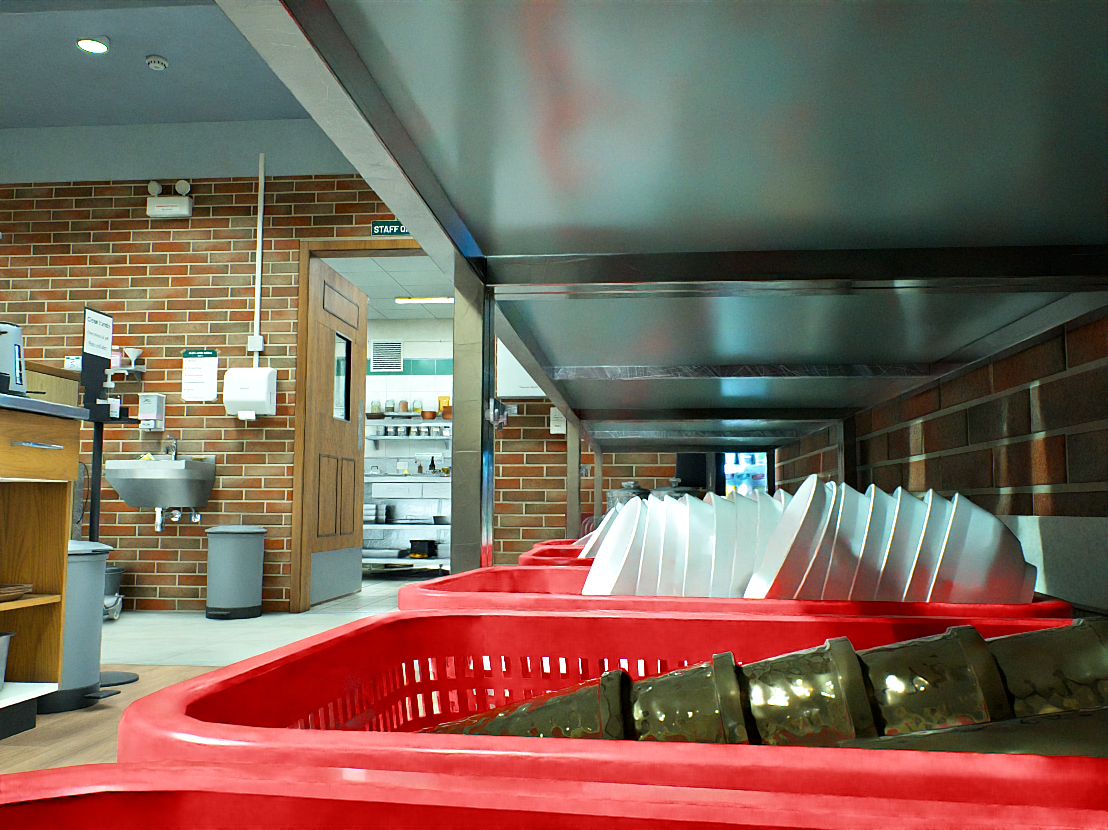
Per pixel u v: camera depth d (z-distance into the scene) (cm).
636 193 73.0
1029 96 55.5
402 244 559.4
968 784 18.2
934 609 49.3
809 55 50.6
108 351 351.0
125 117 572.3
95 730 260.6
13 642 268.0
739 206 76.0
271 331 563.6
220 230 571.8
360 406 672.0
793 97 55.8
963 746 41.5
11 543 270.6
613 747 19.6
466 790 16.6
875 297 108.5
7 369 257.9
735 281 88.8
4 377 245.0
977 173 68.3
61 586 268.2
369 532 856.0
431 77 53.5
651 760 19.0
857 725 42.2
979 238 84.7
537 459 542.8
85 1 410.3
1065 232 82.7
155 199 570.7
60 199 582.8
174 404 565.4
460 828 16.2
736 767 18.7
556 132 61.2
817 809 15.6
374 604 599.2
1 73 514.7
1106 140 62.1
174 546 557.5
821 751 19.3
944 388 165.7
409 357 1176.6
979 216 78.3
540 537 538.8
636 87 54.6
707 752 19.2
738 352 147.3
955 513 52.2
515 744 19.8
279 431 557.8
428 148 64.0
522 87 54.7
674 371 161.0
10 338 259.9
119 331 572.1
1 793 16.5
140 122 579.7
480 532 88.9
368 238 563.4
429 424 837.6
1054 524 117.6
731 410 227.7
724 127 60.3
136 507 561.7
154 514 560.3
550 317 120.9
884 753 19.2
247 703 27.8
